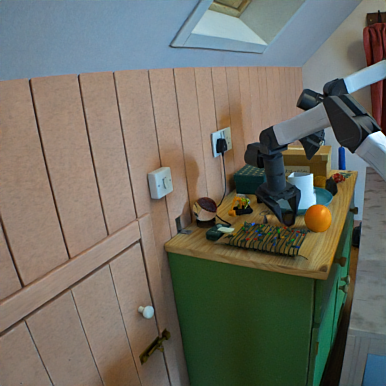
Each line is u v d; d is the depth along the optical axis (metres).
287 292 0.819
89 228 0.732
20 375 0.562
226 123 1.298
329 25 1.913
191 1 0.748
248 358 0.964
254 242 0.862
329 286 0.899
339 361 1.322
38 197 0.613
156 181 0.889
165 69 0.939
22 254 0.586
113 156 0.785
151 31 0.740
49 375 0.622
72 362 0.676
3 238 0.552
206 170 1.182
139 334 0.879
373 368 0.988
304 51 2.009
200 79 1.111
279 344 0.885
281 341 0.878
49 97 0.619
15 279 0.574
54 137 0.637
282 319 0.853
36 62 0.558
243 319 0.924
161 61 0.890
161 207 0.964
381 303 0.556
